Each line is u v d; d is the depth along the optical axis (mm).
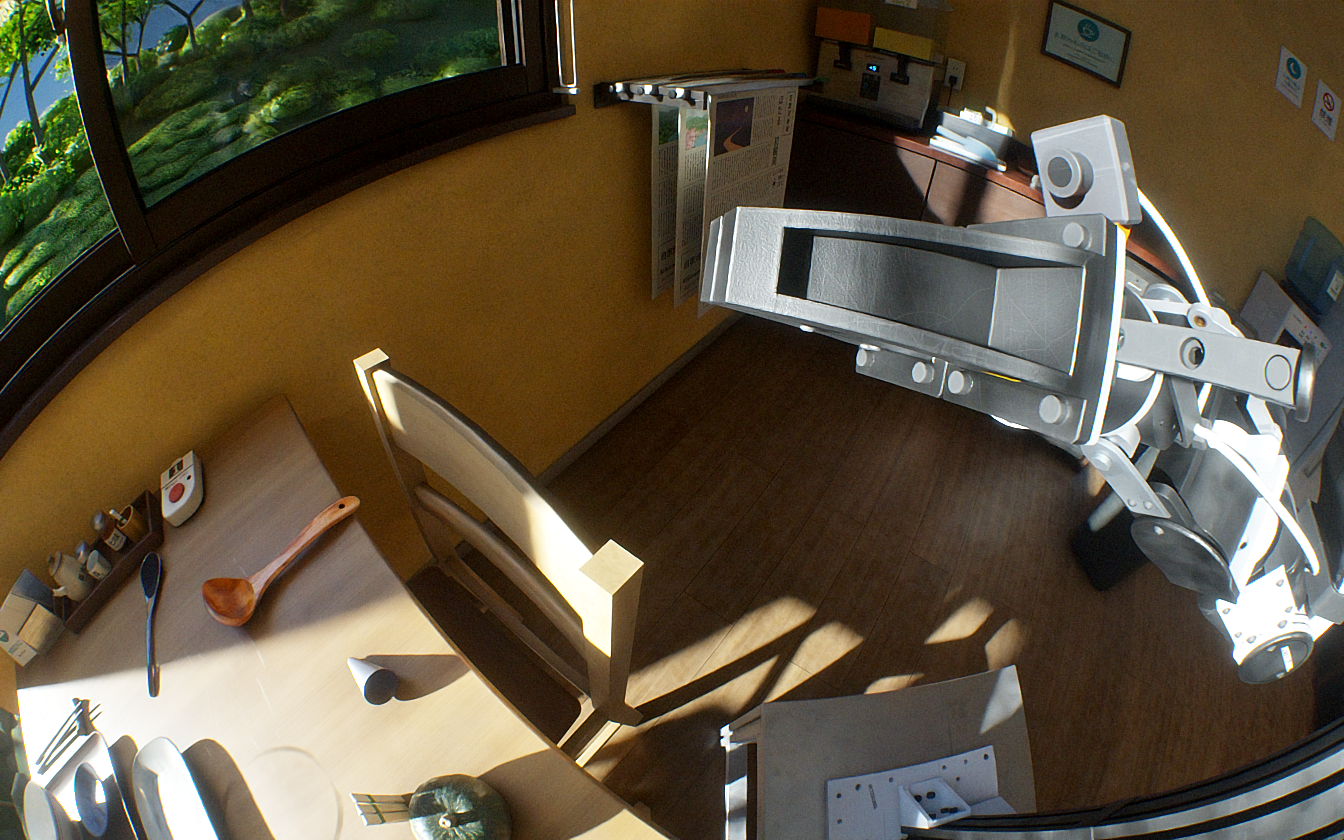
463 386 896
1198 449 108
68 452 262
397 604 345
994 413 88
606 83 768
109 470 330
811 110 1299
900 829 347
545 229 879
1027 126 1210
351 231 563
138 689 206
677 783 748
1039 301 70
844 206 1408
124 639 237
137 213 290
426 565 679
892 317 82
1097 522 965
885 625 987
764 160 1014
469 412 941
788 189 1503
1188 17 444
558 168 824
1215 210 769
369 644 315
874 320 75
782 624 1009
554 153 797
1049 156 102
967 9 1073
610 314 1188
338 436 691
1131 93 823
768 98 895
